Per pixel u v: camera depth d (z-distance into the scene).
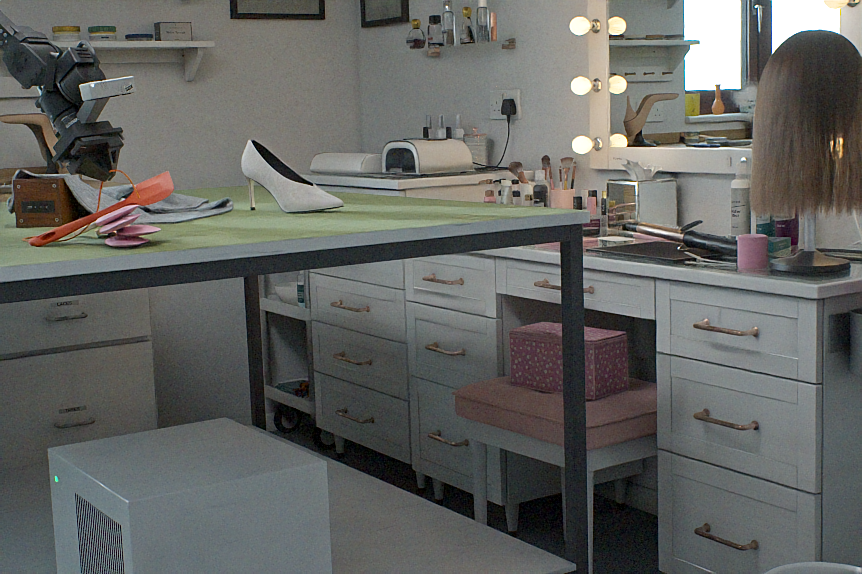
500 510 3.471
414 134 4.215
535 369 2.839
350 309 3.684
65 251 1.936
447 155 3.548
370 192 3.596
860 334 2.263
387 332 3.599
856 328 2.270
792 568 2.255
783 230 2.797
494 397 2.850
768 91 2.336
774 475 2.405
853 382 2.352
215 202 2.626
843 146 2.310
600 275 2.767
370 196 2.903
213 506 2.146
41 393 3.414
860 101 2.318
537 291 2.962
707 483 2.558
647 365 3.376
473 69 3.896
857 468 2.383
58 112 2.033
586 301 2.816
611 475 3.367
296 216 2.428
